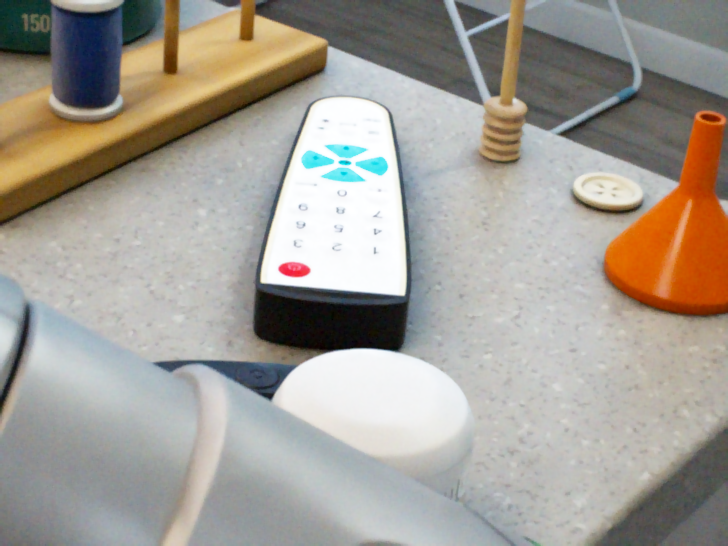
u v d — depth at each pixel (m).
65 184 0.738
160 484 0.239
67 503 0.231
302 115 0.832
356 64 0.892
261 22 0.888
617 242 0.723
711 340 0.682
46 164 0.728
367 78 0.878
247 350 0.646
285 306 0.641
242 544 0.238
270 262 0.661
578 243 0.743
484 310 0.687
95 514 0.233
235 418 0.247
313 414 0.505
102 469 0.235
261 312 0.646
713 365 0.665
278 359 0.642
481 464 0.596
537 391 0.639
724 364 0.667
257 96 0.838
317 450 0.254
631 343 0.674
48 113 0.772
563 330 0.678
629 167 0.814
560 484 0.589
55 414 0.234
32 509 0.229
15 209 0.716
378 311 0.641
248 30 0.862
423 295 0.693
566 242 0.743
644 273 0.702
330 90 0.861
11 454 0.229
